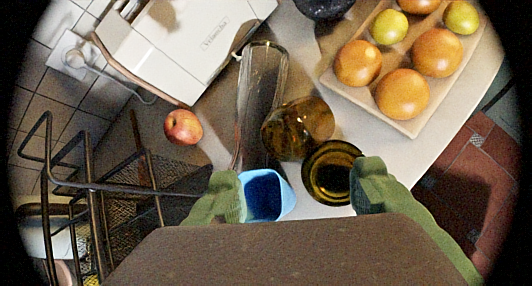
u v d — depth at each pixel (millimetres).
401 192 94
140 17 304
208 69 418
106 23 346
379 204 87
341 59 321
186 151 451
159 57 338
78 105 481
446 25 299
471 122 995
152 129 504
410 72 280
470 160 965
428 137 297
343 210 319
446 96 298
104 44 330
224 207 102
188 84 409
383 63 327
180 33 336
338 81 348
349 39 373
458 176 973
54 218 396
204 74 419
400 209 82
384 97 291
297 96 386
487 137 952
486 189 910
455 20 279
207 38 373
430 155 291
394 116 295
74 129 504
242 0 369
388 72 322
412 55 300
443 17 300
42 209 213
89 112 507
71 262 527
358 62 307
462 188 956
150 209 253
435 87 292
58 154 219
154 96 527
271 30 440
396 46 325
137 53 317
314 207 335
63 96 442
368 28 348
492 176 910
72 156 541
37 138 447
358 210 111
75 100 466
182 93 413
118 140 545
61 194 302
